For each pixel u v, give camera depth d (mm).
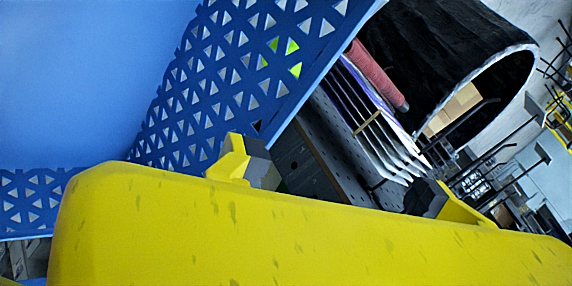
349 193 350
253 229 89
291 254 86
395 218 117
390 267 95
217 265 75
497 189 2639
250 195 100
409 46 1010
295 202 105
